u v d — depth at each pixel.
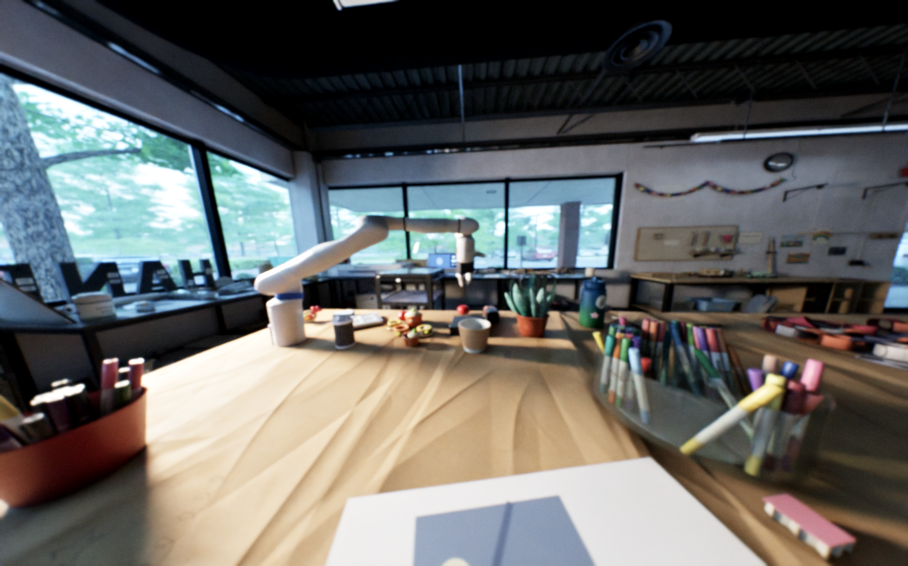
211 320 2.011
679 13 1.102
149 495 0.268
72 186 17.165
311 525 0.236
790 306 2.781
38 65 1.217
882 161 2.662
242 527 0.235
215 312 2.043
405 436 0.349
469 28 1.168
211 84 2.107
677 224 2.982
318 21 1.162
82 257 7.328
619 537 0.222
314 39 1.224
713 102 2.273
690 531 0.225
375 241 0.613
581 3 1.076
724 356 0.391
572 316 0.967
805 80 2.487
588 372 0.523
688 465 0.295
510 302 0.756
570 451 0.318
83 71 1.359
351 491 0.269
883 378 0.481
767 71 2.357
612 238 3.163
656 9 1.088
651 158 2.869
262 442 0.342
